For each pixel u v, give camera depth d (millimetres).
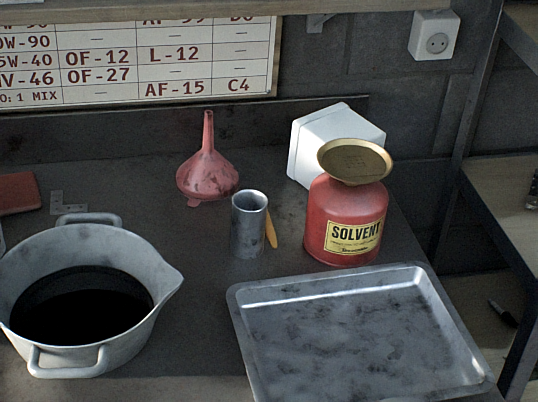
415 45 1401
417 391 1053
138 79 1348
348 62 1438
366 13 1379
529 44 1294
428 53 1404
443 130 1584
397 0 1090
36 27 1251
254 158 1453
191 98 1395
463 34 1450
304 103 1442
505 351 1653
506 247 1425
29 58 1281
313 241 1234
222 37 1333
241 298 1146
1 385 1021
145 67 1337
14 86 1306
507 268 1858
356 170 1167
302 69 1422
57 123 1356
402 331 1136
